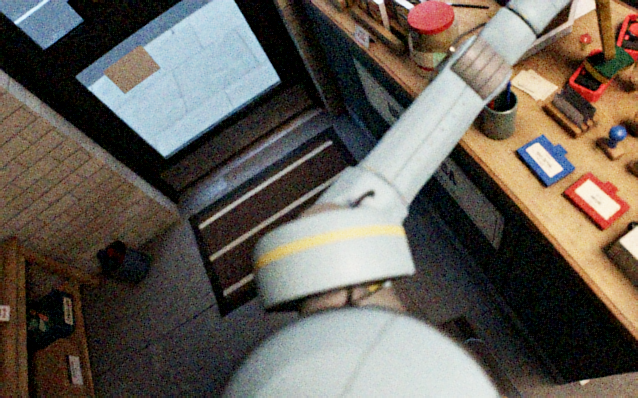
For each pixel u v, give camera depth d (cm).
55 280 209.4
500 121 77.9
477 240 128.7
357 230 44.7
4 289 157.3
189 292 197.8
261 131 227.0
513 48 61.1
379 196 52.0
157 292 204.1
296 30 170.0
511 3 61.1
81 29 141.7
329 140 214.7
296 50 190.6
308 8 152.6
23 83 139.5
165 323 193.6
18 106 134.8
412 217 179.5
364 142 207.4
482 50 60.3
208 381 172.1
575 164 75.7
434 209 163.2
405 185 54.6
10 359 137.4
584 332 84.7
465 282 158.6
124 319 202.7
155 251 217.7
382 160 55.3
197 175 228.3
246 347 174.6
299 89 217.3
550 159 76.2
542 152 77.5
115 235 207.7
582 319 82.0
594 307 73.3
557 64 88.0
